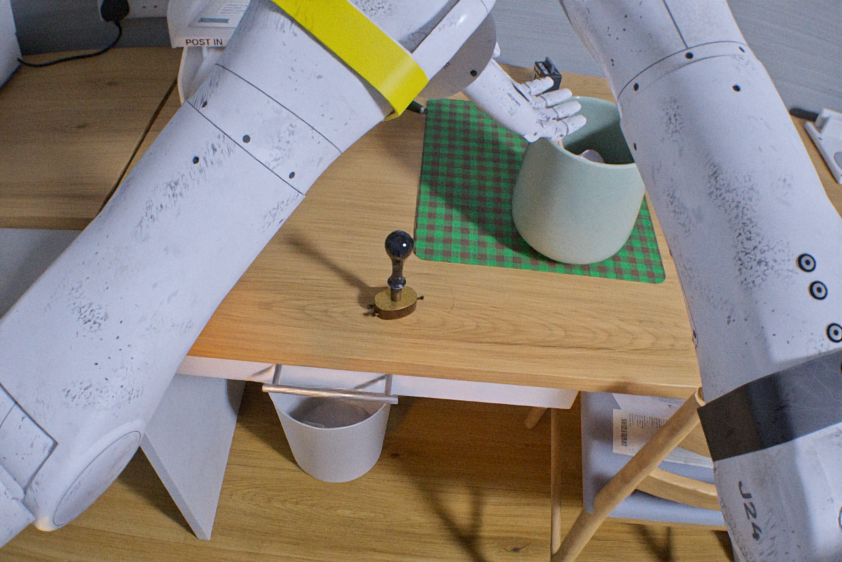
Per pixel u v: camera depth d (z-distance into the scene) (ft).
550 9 3.206
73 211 2.550
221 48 2.734
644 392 2.257
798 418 0.712
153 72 3.223
